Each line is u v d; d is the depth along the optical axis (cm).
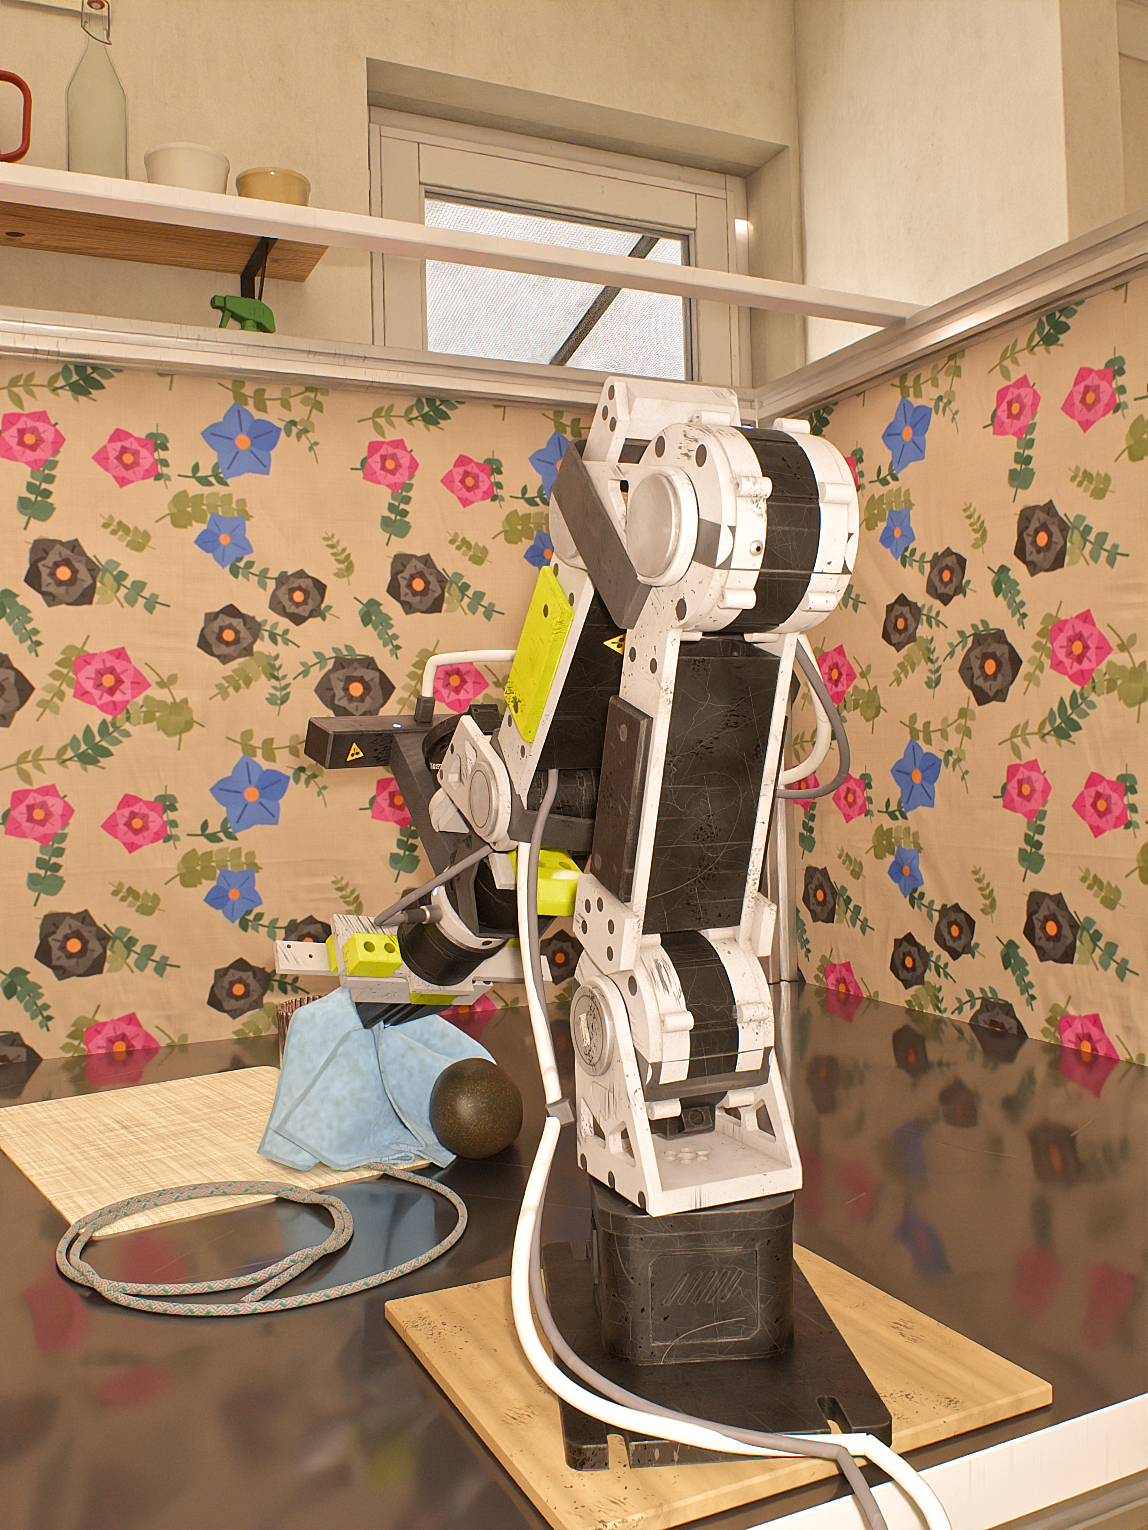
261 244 188.8
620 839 56.7
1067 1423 53.1
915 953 138.4
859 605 145.5
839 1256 71.5
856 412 145.0
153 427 129.8
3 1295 68.6
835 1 235.0
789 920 157.5
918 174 216.4
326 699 137.2
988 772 127.9
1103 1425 53.9
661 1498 46.8
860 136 229.9
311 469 136.7
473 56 218.5
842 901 149.7
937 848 134.9
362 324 210.1
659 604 53.9
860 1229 75.4
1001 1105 100.6
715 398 58.8
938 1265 69.8
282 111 204.6
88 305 192.0
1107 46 191.4
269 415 134.8
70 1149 94.3
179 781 130.7
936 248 213.0
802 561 51.0
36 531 125.0
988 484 126.7
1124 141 284.6
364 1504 48.5
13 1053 123.8
